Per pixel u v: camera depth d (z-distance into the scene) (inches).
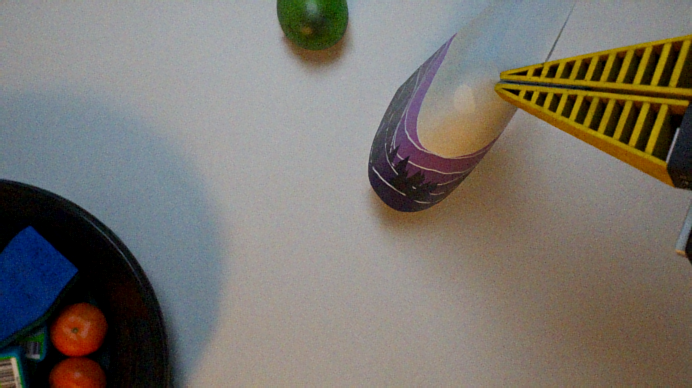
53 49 24.08
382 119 22.64
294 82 23.96
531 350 23.51
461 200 23.74
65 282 21.21
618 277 23.58
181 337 23.63
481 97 14.48
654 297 23.54
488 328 23.55
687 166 10.34
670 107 10.99
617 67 12.16
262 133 23.89
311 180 23.81
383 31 24.00
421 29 23.99
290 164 23.84
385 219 23.73
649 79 11.80
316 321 23.61
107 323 23.07
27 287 20.79
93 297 23.62
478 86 14.39
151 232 23.79
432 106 16.68
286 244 23.73
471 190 23.75
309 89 23.94
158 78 24.01
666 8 23.94
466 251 23.66
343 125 23.88
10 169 23.92
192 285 23.70
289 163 23.84
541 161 23.77
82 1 24.14
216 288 23.69
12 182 21.13
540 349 23.51
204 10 24.09
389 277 23.65
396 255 23.68
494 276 23.62
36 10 24.14
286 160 23.85
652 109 11.32
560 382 23.45
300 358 23.57
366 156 23.83
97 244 21.29
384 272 23.66
